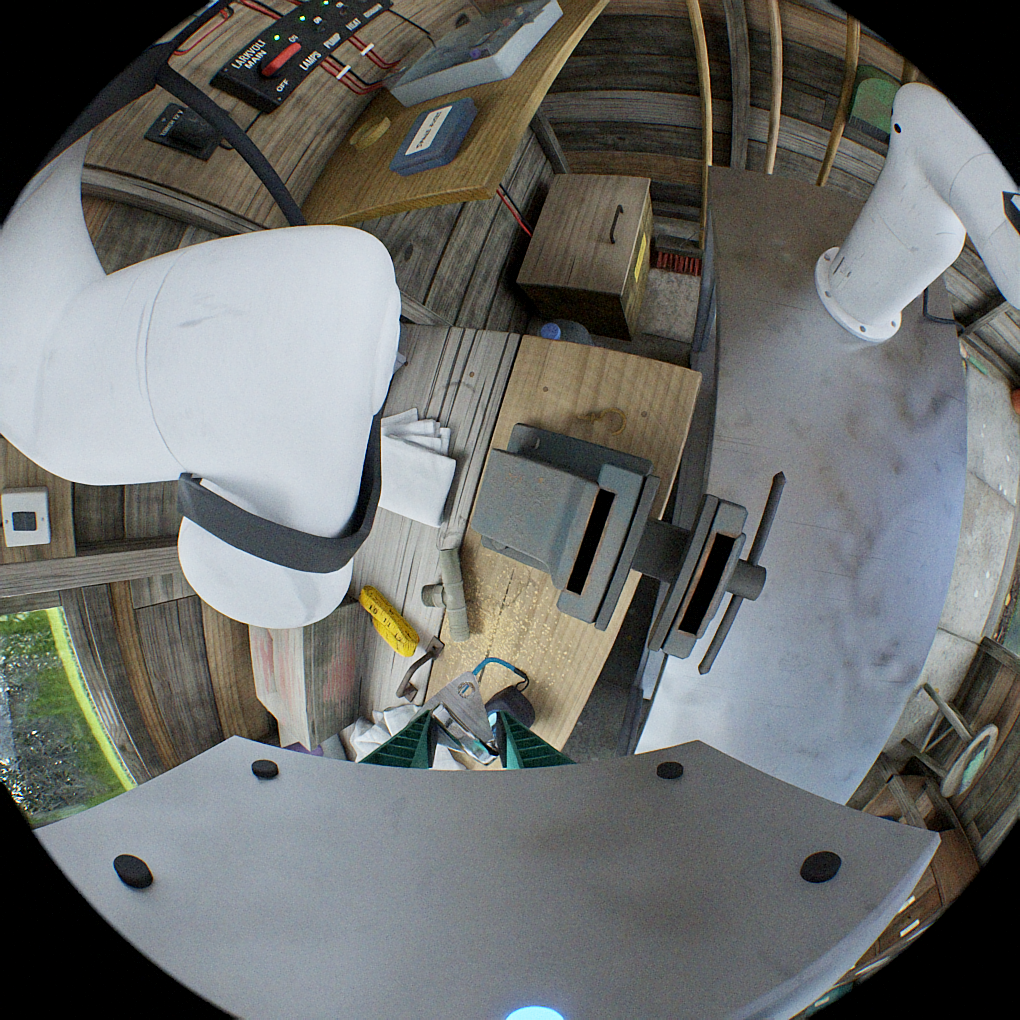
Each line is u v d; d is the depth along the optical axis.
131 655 0.319
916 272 0.126
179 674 0.414
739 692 0.323
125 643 0.309
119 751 0.239
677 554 0.245
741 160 0.582
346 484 0.101
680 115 0.537
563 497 0.260
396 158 0.243
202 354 0.052
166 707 0.377
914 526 0.237
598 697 1.195
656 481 0.196
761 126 0.438
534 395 0.350
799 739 0.288
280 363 0.061
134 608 0.327
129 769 0.248
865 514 0.267
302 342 0.061
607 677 1.181
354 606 0.445
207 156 0.171
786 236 0.273
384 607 0.422
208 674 0.482
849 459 0.273
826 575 0.287
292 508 0.089
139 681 0.329
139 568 0.310
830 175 0.456
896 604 0.246
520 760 0.103
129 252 0.180
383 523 0.431
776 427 0.306
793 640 0.301
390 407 0.422
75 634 0.205
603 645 0.332
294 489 0.085
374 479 0.130
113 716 0.248
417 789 0.056
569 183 0.817
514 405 0.358
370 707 0.466
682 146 0.663
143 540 0.331
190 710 0.433
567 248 0.836
